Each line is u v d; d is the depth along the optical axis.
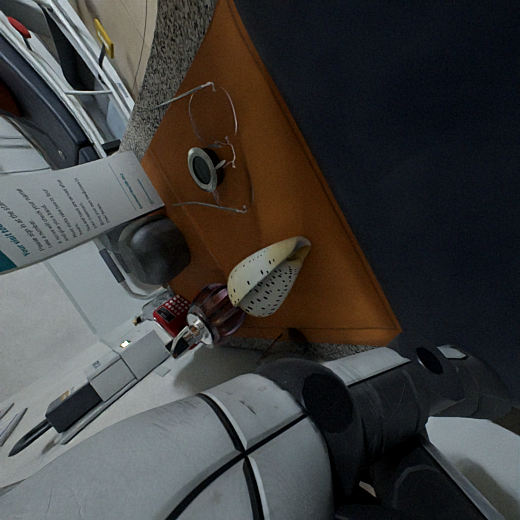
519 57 0.105
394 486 0.070
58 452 0.566
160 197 0.435
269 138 0.244
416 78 0.120
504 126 0.111
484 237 0.132
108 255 1.178
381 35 0.122
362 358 0.078
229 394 0.051
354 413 0.057
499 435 0.199
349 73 0.137
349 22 0.128
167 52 0.278
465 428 0.206
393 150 0.141
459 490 0.064
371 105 0.137
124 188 0.406
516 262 0.130
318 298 0.304
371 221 0.171
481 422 0.206
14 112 1.572
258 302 0.285
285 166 0.247
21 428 0.887
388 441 0.065
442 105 0.118
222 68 0.239
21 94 1.427
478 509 0.062
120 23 1.683
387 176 0.151
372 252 0.183
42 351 1.695
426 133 0.127
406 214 0.154
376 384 0.068
